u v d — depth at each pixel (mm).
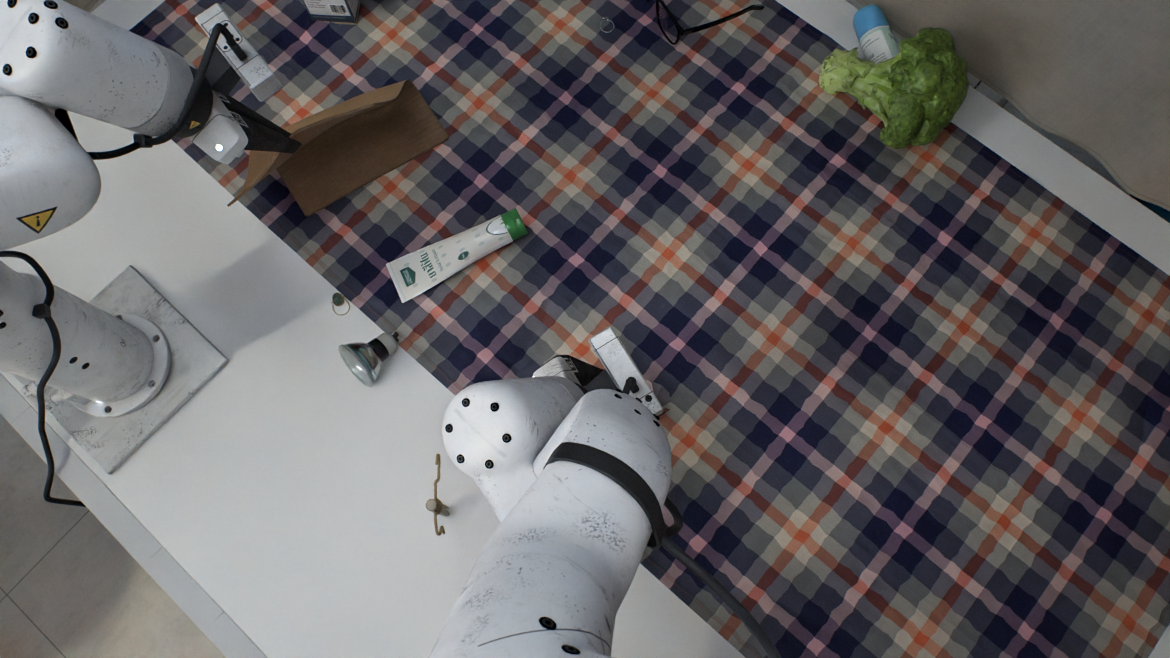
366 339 928
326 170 988
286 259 957
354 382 913
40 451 892
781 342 927
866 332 931
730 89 1026
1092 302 942
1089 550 859
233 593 846
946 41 909
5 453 1640
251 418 901
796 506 873
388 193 982
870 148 1002
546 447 559
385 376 915
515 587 362
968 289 947
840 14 1061
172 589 850
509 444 556
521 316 936
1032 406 905
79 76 549
